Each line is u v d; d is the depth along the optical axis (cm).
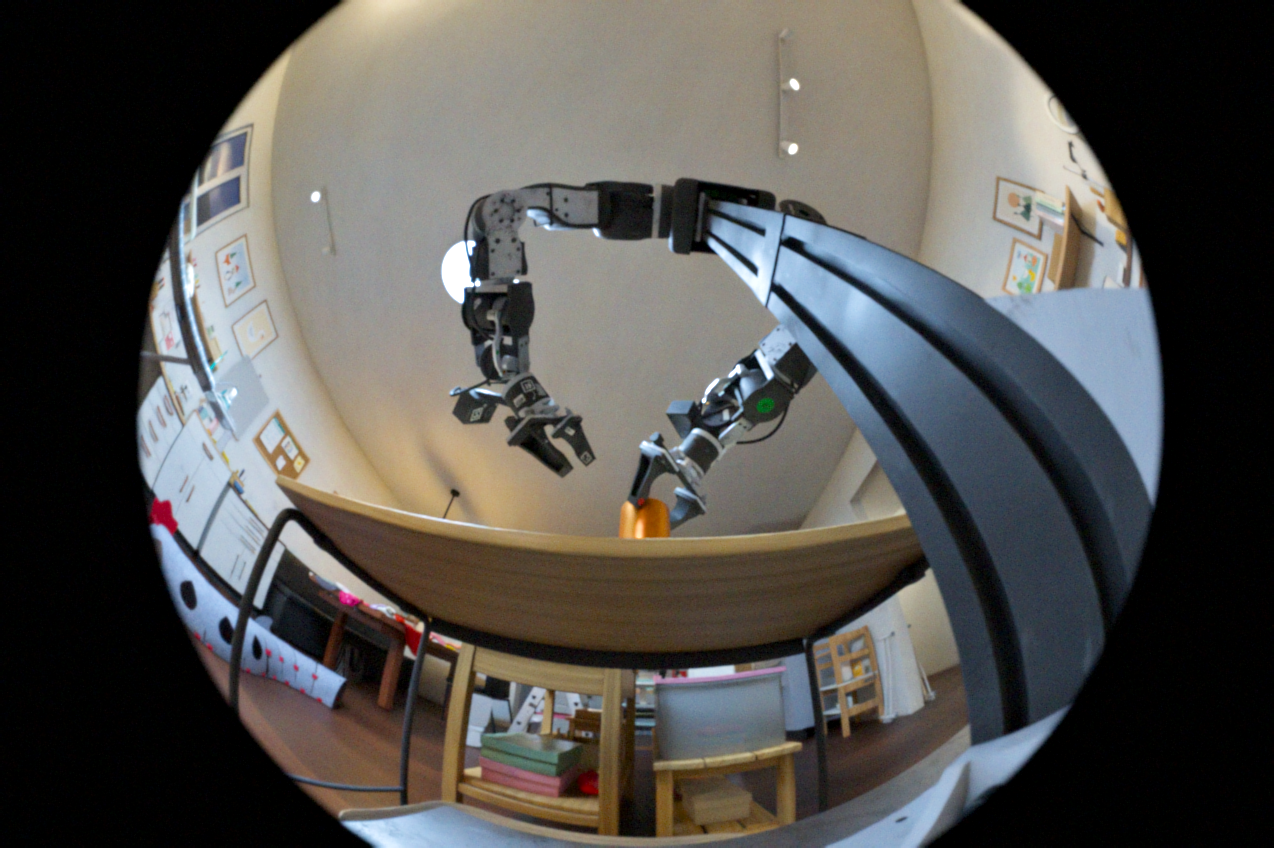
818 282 12.4
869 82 80.3
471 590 33.0
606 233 45.5
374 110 79.7
